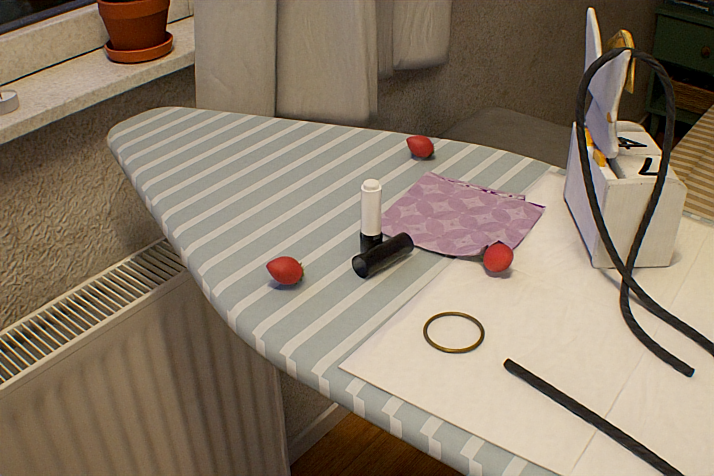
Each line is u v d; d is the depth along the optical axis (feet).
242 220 2.186
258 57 2.970
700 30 7.871
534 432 1.484
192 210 2.237
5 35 2.784
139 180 2.413
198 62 2.952
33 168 2.732
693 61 8.091
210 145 2.600
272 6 2.870
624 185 1.816
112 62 2.960
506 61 5.595
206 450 3.538
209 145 2.600
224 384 3.498
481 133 4.913
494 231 2.083
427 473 4.911
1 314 2.819
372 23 2.942
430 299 1.858
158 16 2.871
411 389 1.598
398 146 2.574
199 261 2.021
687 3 8.015
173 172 2.439
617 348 1.694
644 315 1.792
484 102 5.526
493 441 1.468
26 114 2.546
